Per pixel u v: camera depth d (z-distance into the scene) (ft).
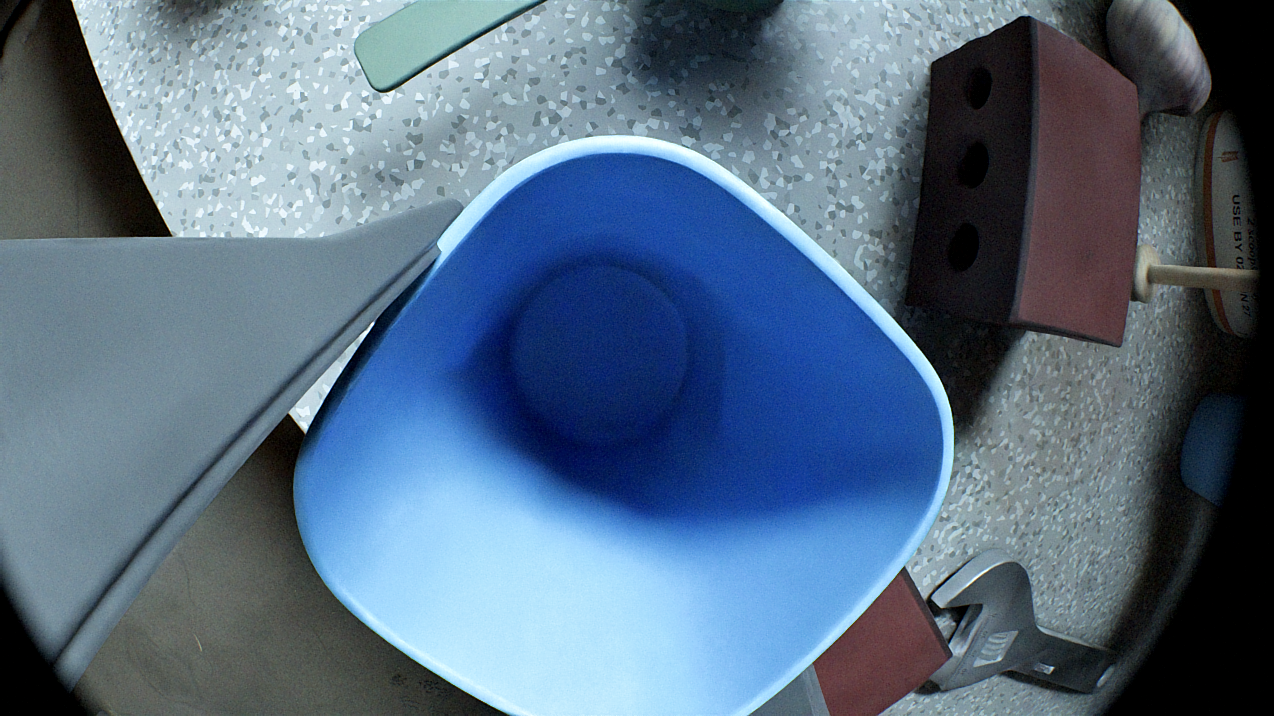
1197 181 0.520
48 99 3.257
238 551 3.555
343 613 3.605
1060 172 0.349
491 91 0.500
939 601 0.517
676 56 0.503
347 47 0.493
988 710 0.574
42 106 3.257
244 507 3.534
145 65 0.483
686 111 0.506
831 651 0.367
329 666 3.637
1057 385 0.537
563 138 0.505
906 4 0.504
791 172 0.512
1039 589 0.558
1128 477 0.554
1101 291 0.359
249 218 0.500
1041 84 0.344
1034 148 0.348
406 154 0.501
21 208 3.308
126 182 3.353
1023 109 0.358
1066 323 0.359
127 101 0.485
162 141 0.490
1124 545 0.564
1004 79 0.384
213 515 3.532
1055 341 0.533
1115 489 0.554
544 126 0.504
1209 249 0.503
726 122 0.508
